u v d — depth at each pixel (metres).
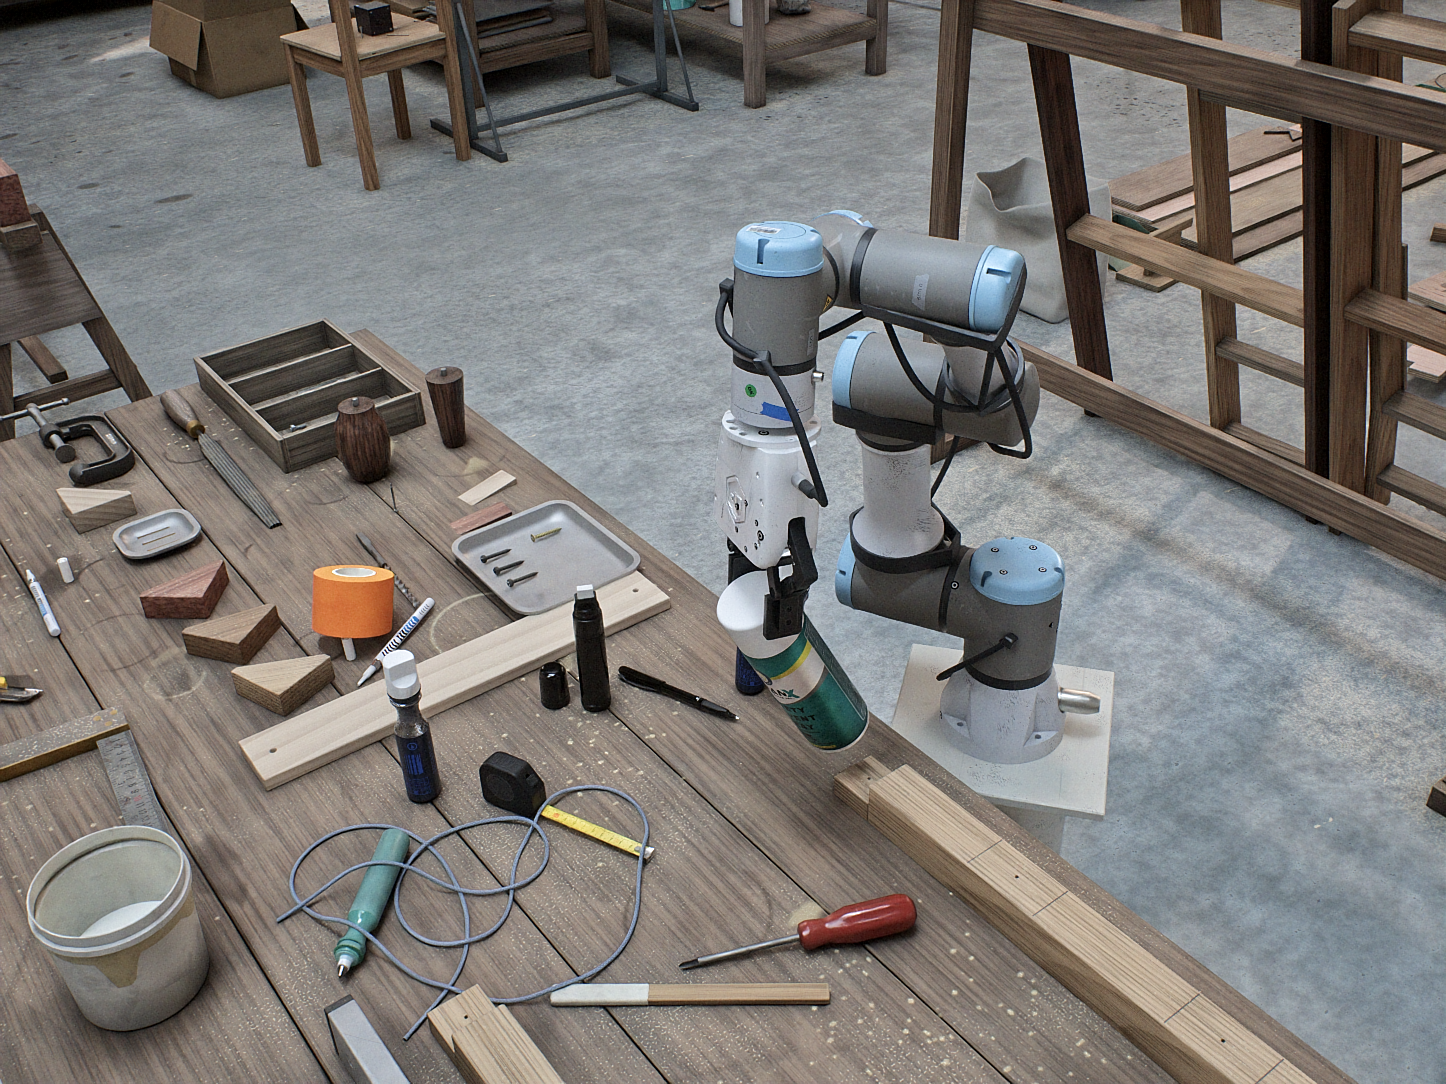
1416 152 4.674
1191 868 2.208
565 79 5.777
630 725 1.400
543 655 1.473
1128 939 1.108
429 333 3.865
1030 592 1.336
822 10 5.692
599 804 1.311
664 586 1.590
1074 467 3.192
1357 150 2.319
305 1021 1.123
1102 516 3.025
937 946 1.165
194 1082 1.080
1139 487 3.115
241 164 5.048
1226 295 2.740
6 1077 1.089
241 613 1.523
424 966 1.164
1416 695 2.524
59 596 1.611
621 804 1.310
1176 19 6.232
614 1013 1.121
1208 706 2.517
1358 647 2.639
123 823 1.310
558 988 1.129
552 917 1.202
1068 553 2.917
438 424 1.842
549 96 5.595
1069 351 3.659
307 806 1.321
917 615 1.405
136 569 1.650
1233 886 2.176
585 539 1.668
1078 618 2.737
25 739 1.385
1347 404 2.698
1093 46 2.499
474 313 3.961
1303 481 2.449
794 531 1.069
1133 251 2.887
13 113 5.632
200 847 1.282
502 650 1.480
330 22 6.649
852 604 1.443
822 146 5.012
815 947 1.157
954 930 1.178
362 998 1.140
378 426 1.755
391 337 3.852
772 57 5.332
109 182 4.937
